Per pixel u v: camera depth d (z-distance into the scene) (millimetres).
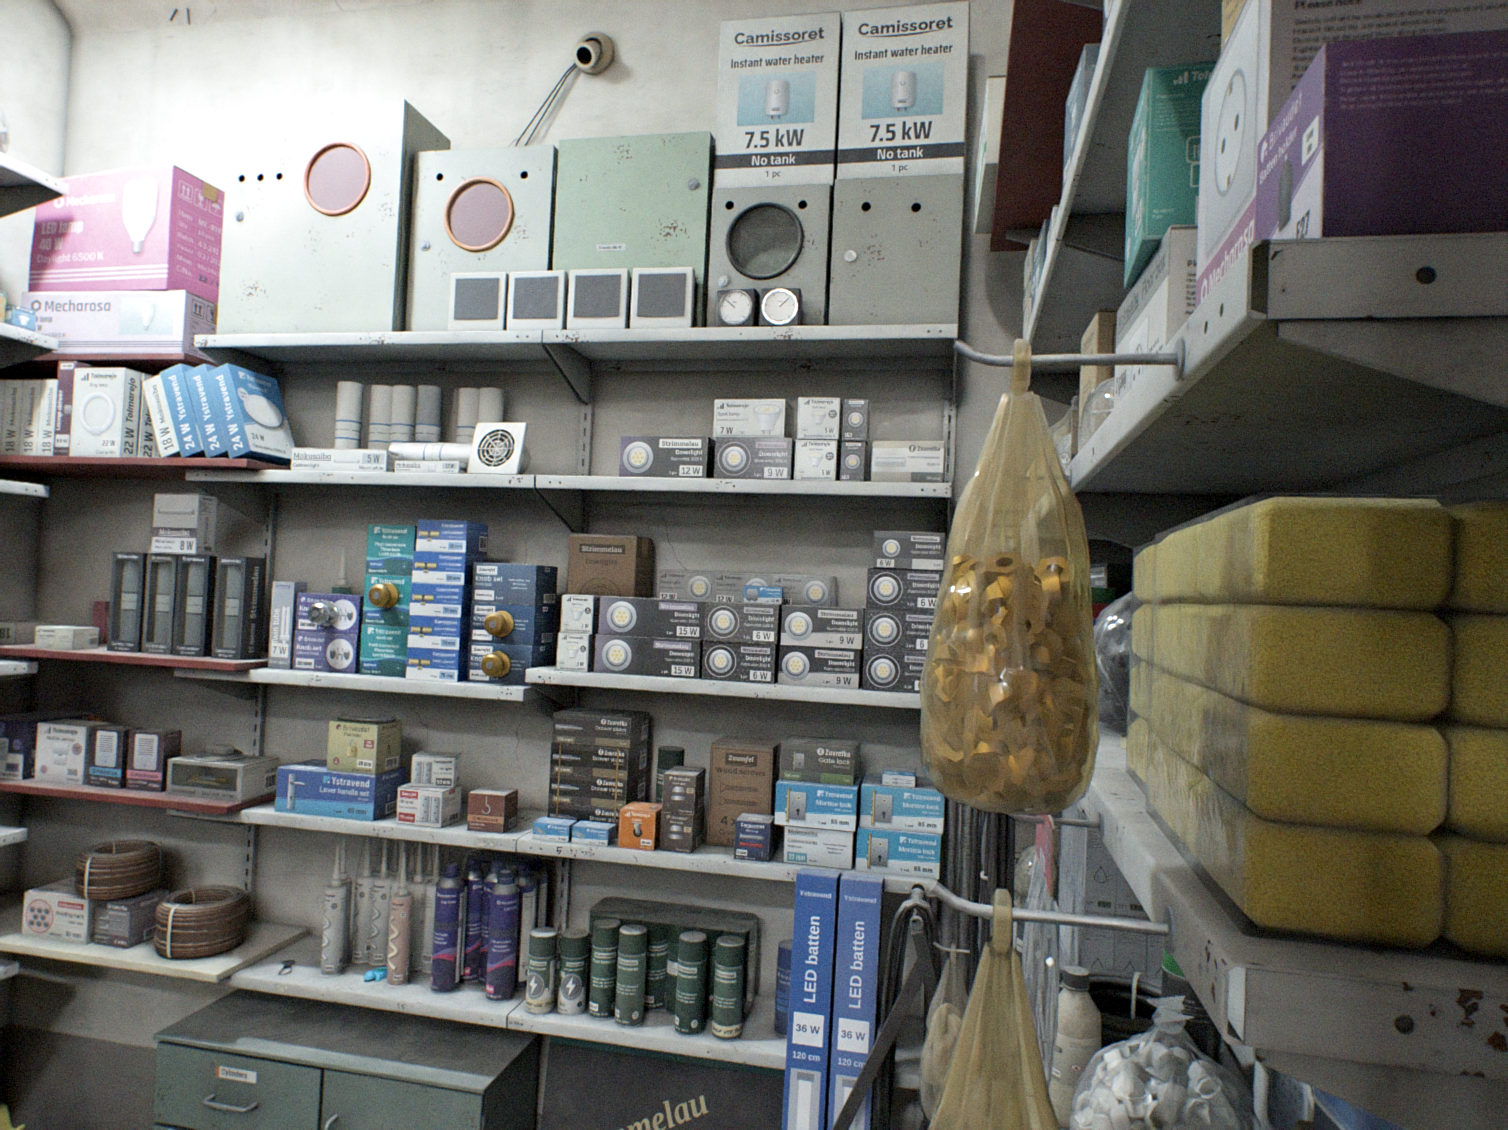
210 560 2393
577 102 2527
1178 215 688
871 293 2104
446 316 2344
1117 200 1109
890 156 2142
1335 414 646
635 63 2497
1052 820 607
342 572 2542
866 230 2111
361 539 2614
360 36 2670
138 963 2306
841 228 2123
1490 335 341
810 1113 1896
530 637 2239
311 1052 2267
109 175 2502
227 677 2340
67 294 2499
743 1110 2215
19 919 2551
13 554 2757
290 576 2656
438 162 2363
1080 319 1574
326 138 2391
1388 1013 339
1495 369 341
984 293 2291
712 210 2207
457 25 2609
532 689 2228
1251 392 593
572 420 2499
